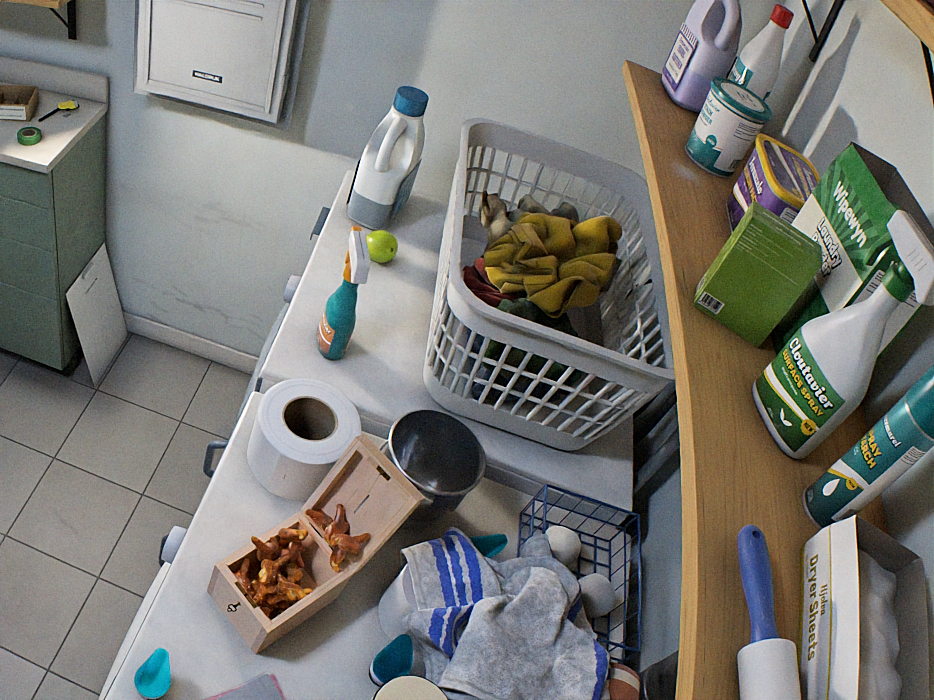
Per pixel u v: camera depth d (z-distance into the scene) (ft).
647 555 3.565
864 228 1.667
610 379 3.038
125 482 7.331
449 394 3.691
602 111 4.307
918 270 1.292
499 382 3.702
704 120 2.810
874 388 1.943
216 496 3.538
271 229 6.595
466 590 2.819
